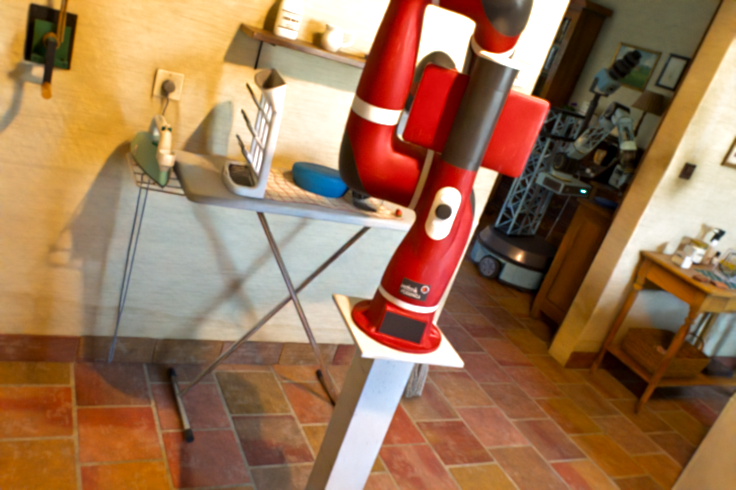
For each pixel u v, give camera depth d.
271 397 2.461
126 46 1.890
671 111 3.092
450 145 1.240
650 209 3.173
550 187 4.216
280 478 2.082
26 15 1.755
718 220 3.437
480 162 1.253
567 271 3.800
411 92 1.607
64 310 2.201
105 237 2.138
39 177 1.966
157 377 2.360
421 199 1.324
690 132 3.026
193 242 2.274
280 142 2.226
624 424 3.125
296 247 2.455
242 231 2.331
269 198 1.847
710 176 3.237
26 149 1.914
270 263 2.443
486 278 4.442
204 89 2.038
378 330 1.337
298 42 1.971
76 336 2.258
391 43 1.194
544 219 5.425
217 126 2.111
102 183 2.050
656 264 3.230
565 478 2.564
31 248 2.058
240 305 2.478
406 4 1.155
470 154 1.227
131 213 2.134
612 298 3.390
